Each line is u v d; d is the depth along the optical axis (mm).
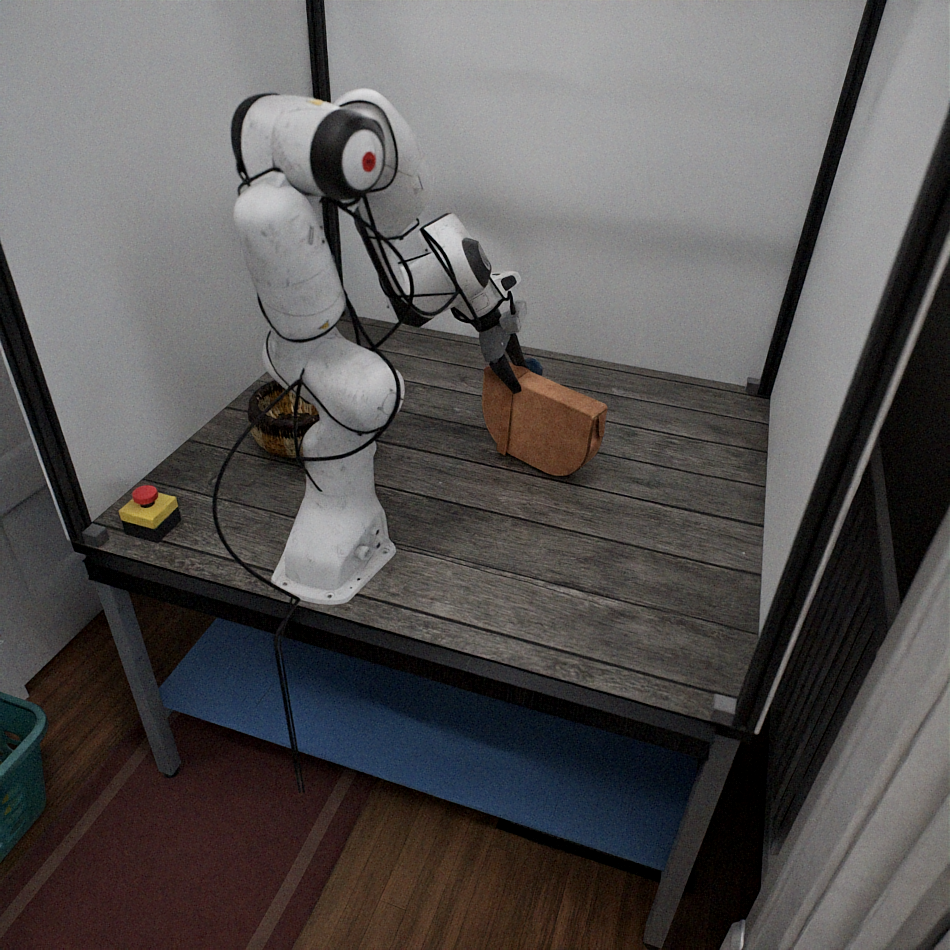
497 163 1775
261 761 1804
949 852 843
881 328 737
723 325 1815
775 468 1472
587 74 1617
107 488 1415
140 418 1460
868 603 1322
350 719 1639
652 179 1689
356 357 1113
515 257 1885
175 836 1654
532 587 1300
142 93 1293
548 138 1710
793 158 1582
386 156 1038
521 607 1262
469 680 1174
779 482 1378
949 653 727
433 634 1209
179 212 1442
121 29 1222
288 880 1585
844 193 1368
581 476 1559
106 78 1215
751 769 1837
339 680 1719
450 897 1577
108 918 1518
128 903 1542
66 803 1709
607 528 1431
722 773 1165
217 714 1637
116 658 2035
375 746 1589
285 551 1268
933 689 755
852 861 922
